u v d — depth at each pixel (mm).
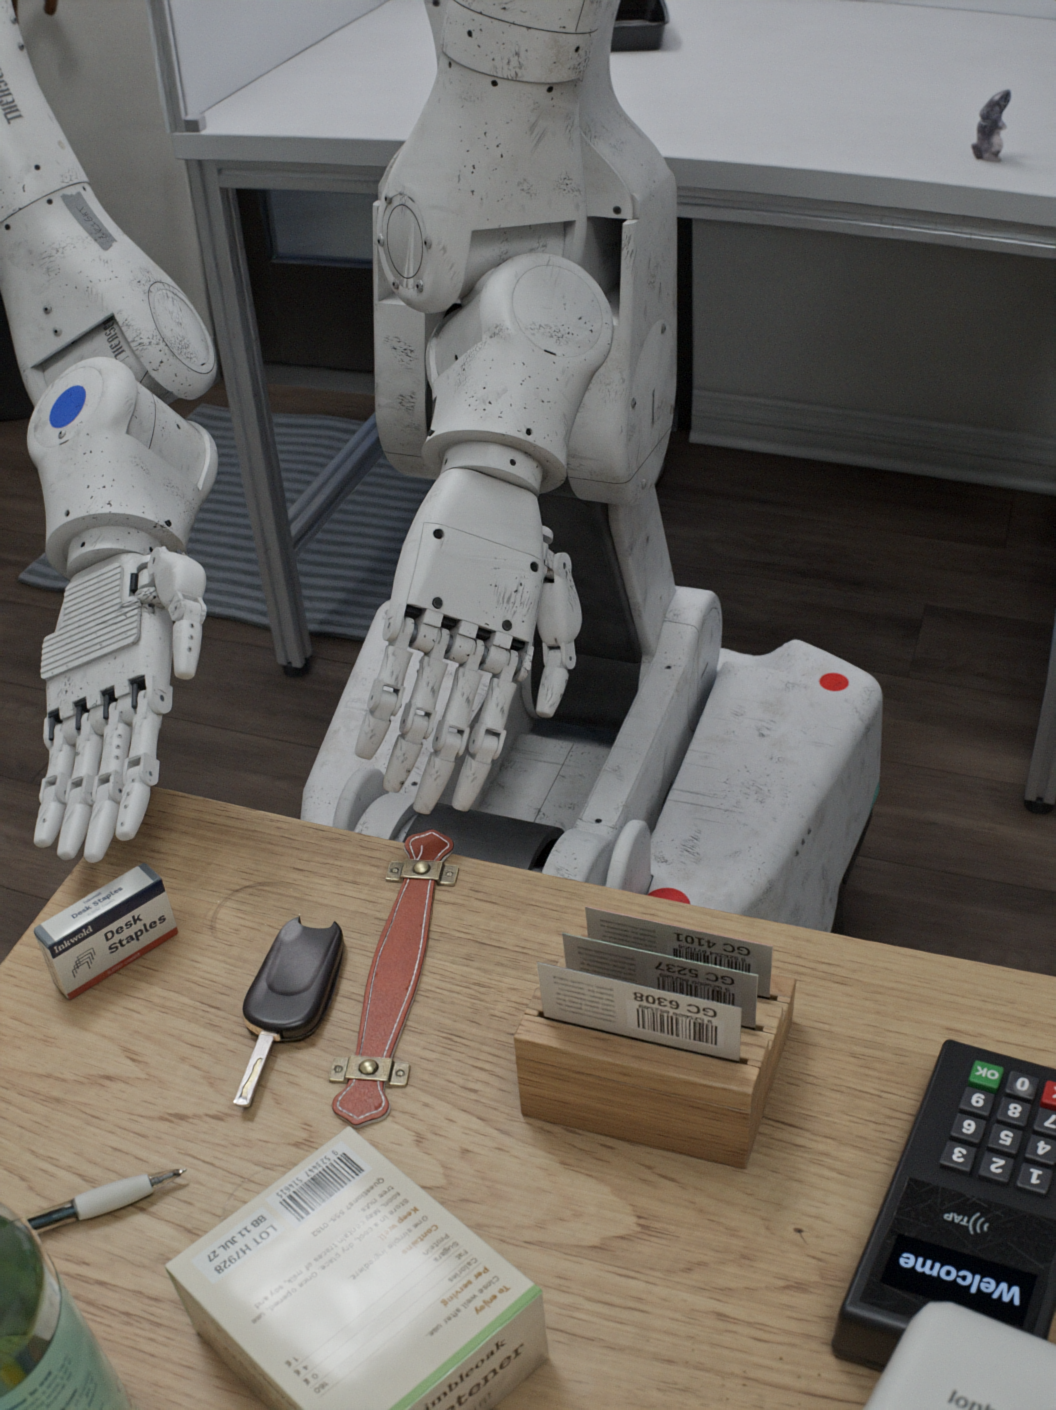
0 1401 428
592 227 1062
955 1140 616
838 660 1539
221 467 2658
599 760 1498
